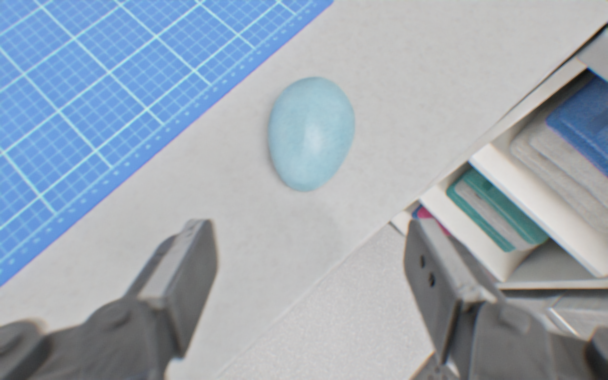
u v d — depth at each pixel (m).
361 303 1.070
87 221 0.237
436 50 0.279
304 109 0.196
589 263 0.510
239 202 0.240
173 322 0.077
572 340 0.066
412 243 0.102
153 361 0.060
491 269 0.762
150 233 0.234
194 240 0.093
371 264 1.107
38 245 0.229
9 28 0.285
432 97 0.265
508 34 0.283
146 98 0.264
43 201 0.239
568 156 0.483
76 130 0.256
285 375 1.010
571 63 0.340
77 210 0.237
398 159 0.250
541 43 0.280
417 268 0.098
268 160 0.250
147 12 0.289
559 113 0.466
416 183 0.244
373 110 0.262
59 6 0.291
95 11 0.290
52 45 0.279
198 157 0.251
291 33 0.282
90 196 0.240
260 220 0.236
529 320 0.063
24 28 0.284
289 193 0.242
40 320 0.217
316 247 0.230
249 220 0.236
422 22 0.287
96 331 0.064
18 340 0.062
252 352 1.029
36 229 0.233
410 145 0.253
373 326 1.050
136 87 0.267
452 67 0.274
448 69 0.273
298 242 0.232
